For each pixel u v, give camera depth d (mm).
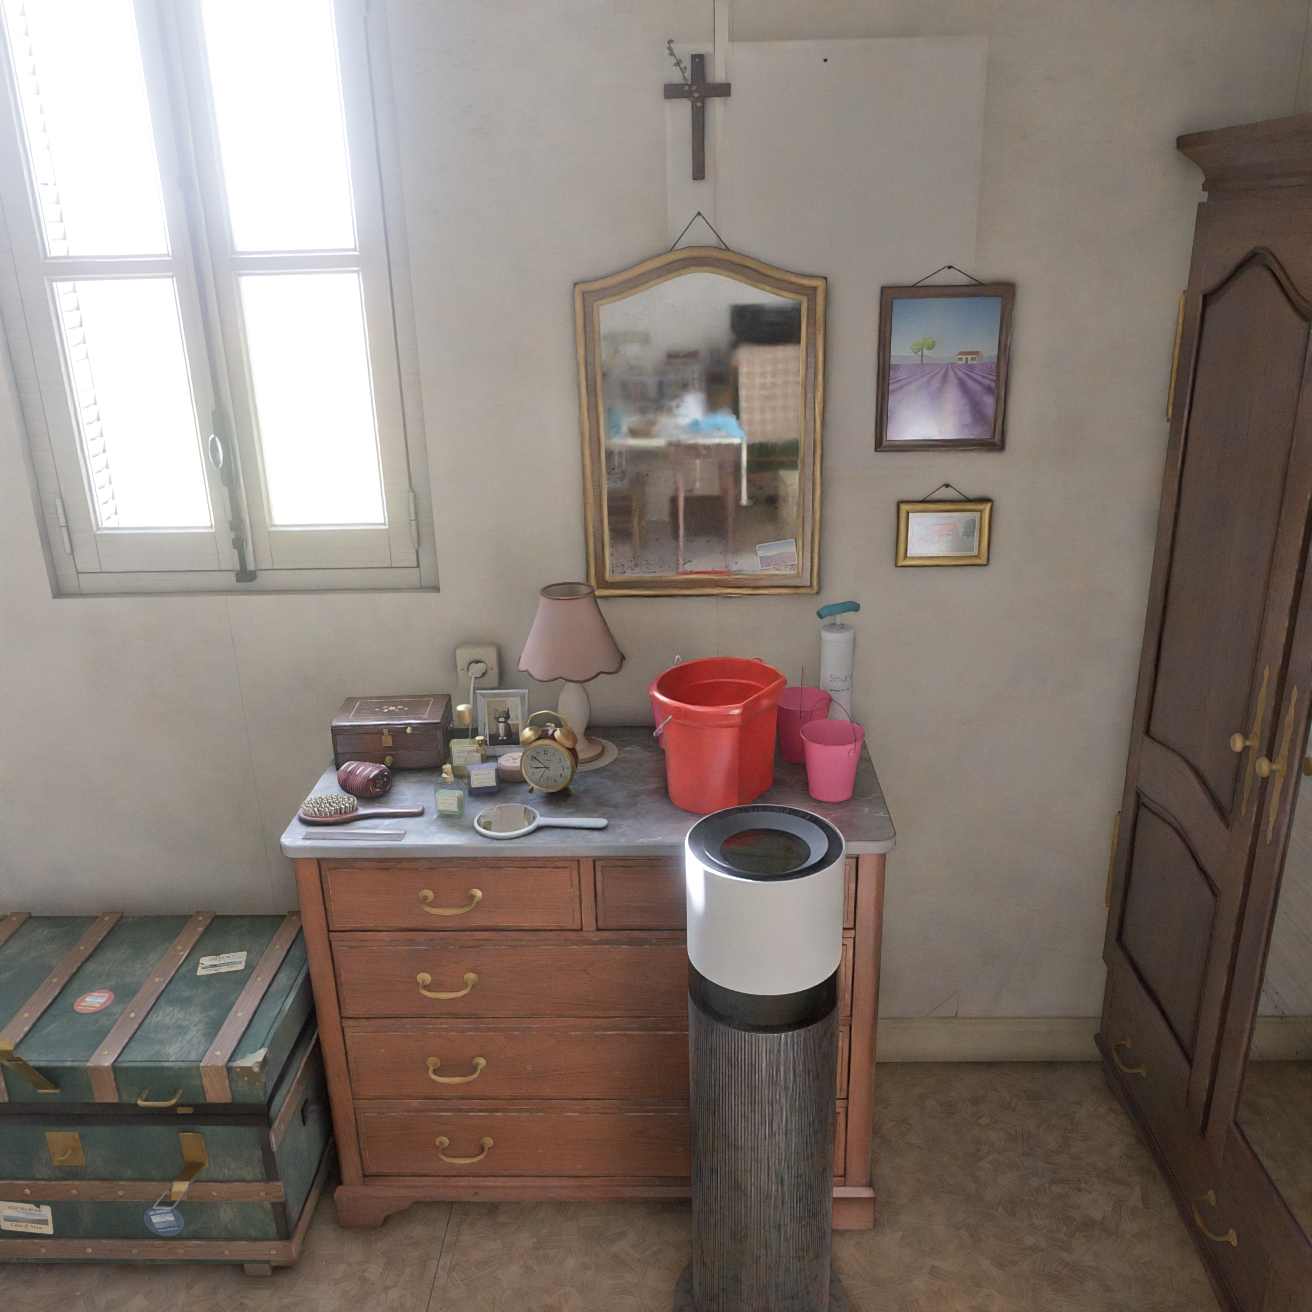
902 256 2106
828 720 2132
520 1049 2137
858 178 2063
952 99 2015
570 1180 2244
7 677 2443
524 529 2302
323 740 2474
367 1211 2272
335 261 2160
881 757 2452
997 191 2064
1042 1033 2665
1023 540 2282
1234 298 1858
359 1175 2251
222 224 2143
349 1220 2281
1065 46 1982
